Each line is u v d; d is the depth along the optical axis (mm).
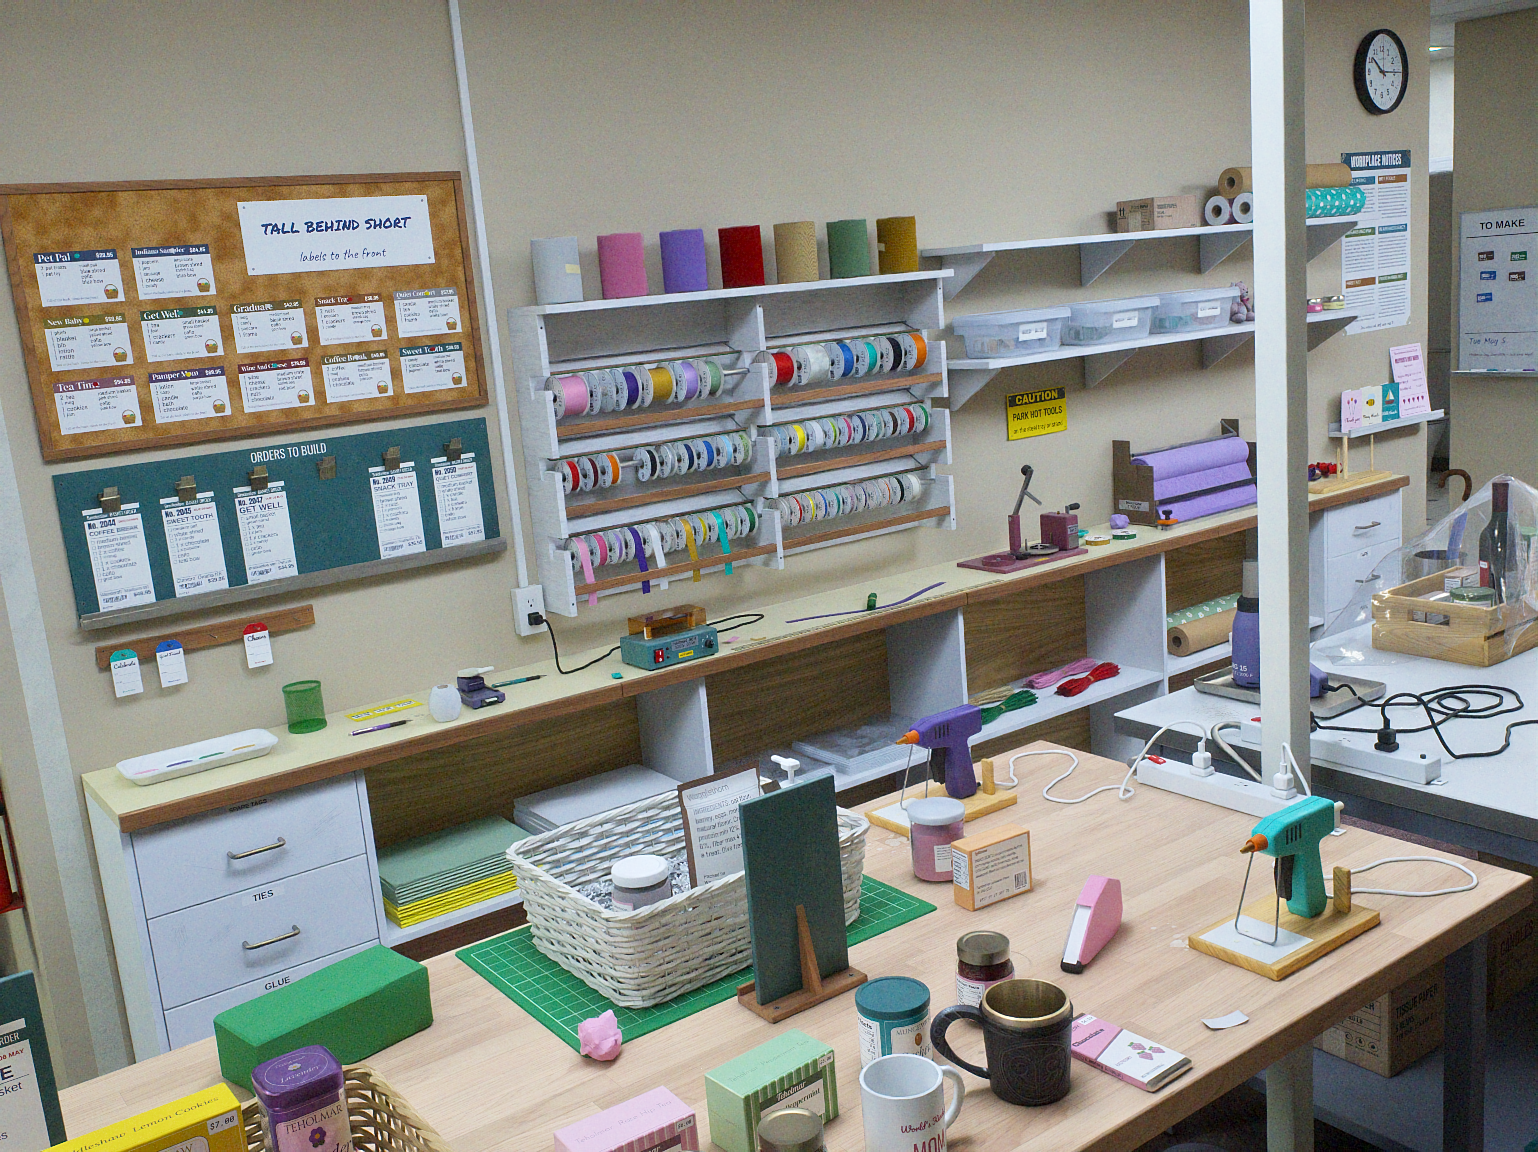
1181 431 4894
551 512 3396
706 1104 1568
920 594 3921
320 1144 1290
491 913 3547
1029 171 4336
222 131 2975
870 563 4145
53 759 2924
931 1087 1440
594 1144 1377
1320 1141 2870
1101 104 4484
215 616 3080
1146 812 2273
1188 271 4819
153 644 2997
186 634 3033
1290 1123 2447
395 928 3113
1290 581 2251
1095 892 1829
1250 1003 1678
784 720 4019
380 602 3293
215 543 3050
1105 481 4697
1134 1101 1505
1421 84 5492
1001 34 4206
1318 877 1835
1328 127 5180
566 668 3465
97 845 2953
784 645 3552
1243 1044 1594
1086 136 4461
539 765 3578
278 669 3173
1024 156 4317
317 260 3102
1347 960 1758
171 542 2998
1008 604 4489
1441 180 10065
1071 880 2050
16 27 2736
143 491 2954
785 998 1764
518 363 3390
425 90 3216
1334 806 1863
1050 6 4308
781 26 3753
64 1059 3003
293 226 3064
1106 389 4649
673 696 3561
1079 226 4489
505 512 3451
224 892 2839
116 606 2949
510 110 3340
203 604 3021
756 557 3837
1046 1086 1506
